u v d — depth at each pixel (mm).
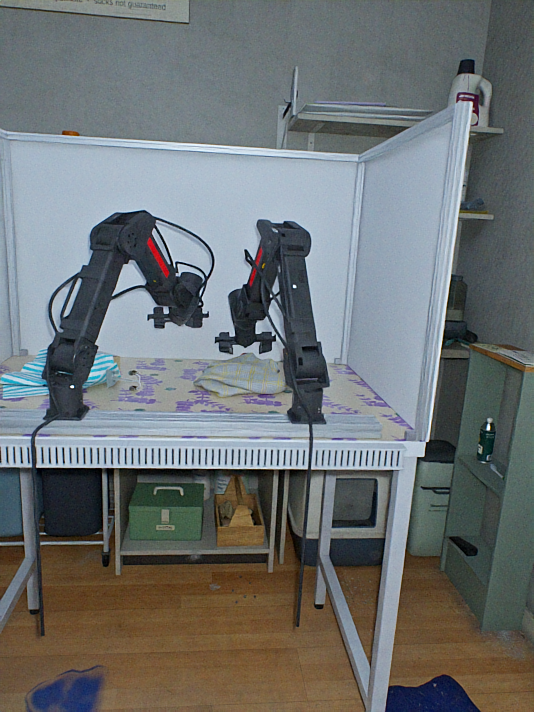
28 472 1628
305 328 1043
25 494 1644
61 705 1418
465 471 1990
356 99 2138
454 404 2323
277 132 2134
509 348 1835
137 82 2047
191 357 1634
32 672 1519
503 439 1938
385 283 1320
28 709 1402
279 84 2097
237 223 1553
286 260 1068
